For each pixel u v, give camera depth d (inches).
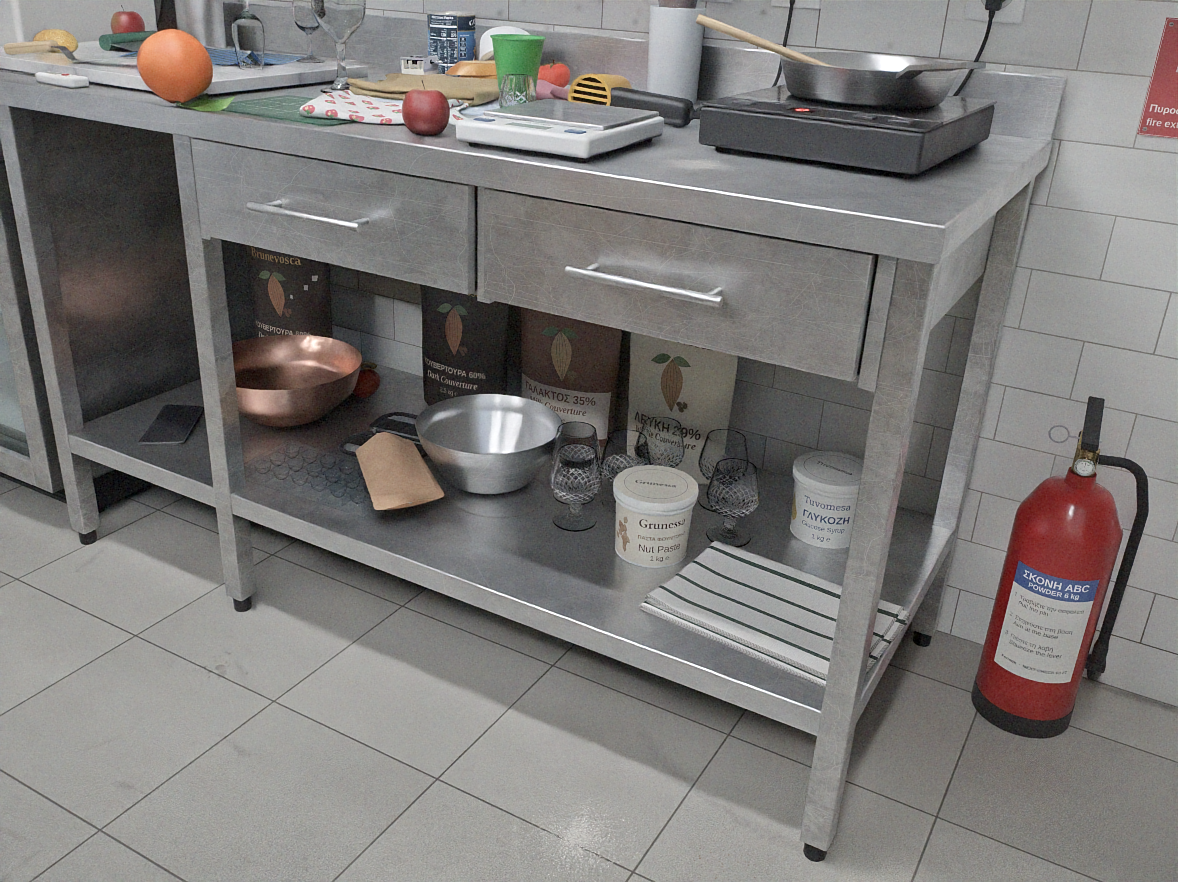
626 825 60.39
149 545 85.31
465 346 83.39
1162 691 72.24
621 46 74.60
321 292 89.28
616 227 50.01
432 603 79.59
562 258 52.10
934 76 53.75
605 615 61.81
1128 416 67.26
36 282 75.63
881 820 61.55
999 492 73.12
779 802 62.51
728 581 65.15
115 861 56.57
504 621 77.88
